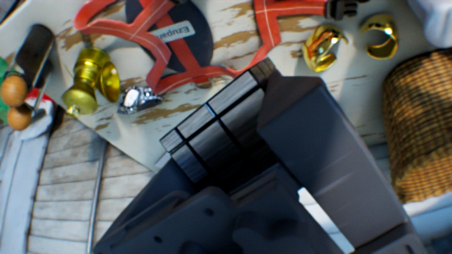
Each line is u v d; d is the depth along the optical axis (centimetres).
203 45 38.9
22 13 32.2
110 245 10.4
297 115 7.2
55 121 127.2
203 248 7.3
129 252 8.3
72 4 32.3
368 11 32.6
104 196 91.2
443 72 33.9
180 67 42.7
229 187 14.1
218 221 6.8
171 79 44.6
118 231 9.8
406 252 7.4
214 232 7.0
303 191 66.3
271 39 37.4
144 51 40.2
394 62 39.9
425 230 49.0
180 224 7.2
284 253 6.0
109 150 100.1
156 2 31.9
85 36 37.2
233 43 38.9
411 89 36.8
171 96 49.1
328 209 8.0
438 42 26.1
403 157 34.9
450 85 32.2
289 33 37.0
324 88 6.8
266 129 7.5
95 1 31.9
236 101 12.8
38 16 33.1
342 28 35.5
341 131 7.0
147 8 32.7
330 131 7.1
